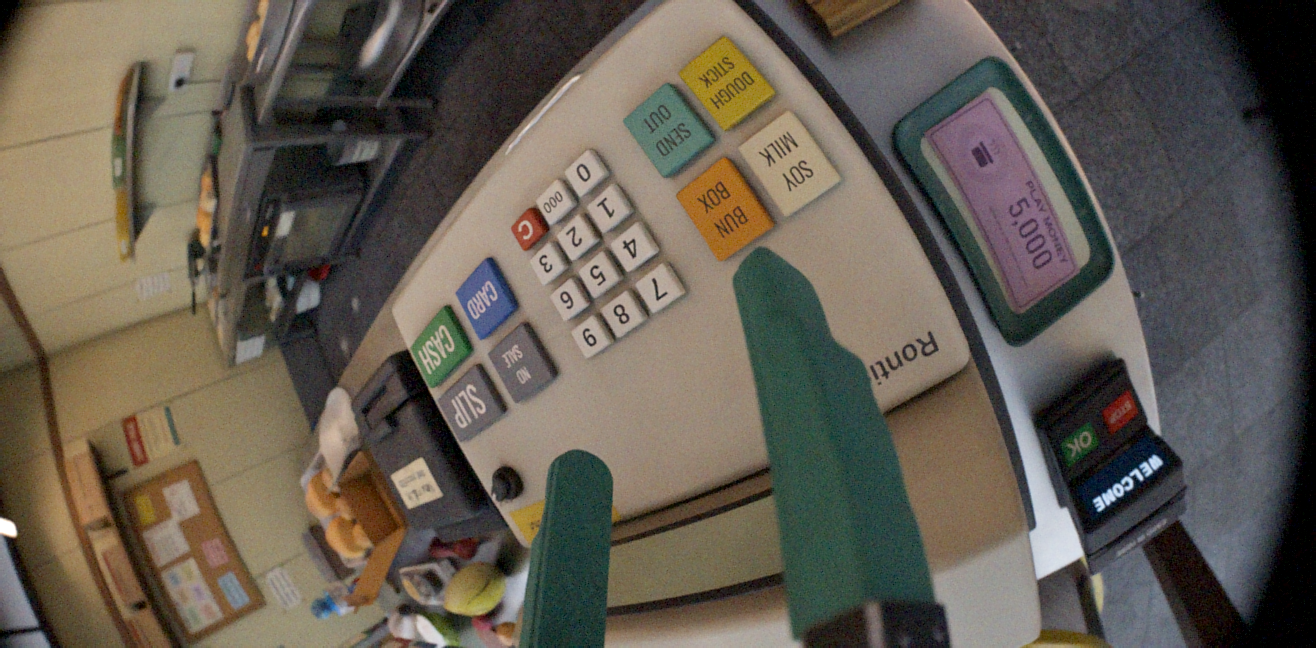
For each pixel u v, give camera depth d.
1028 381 0.252
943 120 0.242
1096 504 0.163
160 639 1.033
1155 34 0.367
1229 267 0.389
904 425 0.193
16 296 0.716
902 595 0.054
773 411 0.086
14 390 0.828
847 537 0.059
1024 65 0.685
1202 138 0.368
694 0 0.183
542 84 1.435
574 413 0.282
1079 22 0.524
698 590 0.206
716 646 0.195
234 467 2.013
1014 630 0.114
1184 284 0.519
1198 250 0.465
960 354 0.166
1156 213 0.546
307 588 2.018
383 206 2.038
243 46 1.006
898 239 0.170
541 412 0.296
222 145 1.253
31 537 0.686
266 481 2.146
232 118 1.137
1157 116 0.459
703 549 0.225
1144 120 0.494
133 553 1.229
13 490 0.672
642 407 0.256
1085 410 0.206
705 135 0.196
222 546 1.721
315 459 0.909
